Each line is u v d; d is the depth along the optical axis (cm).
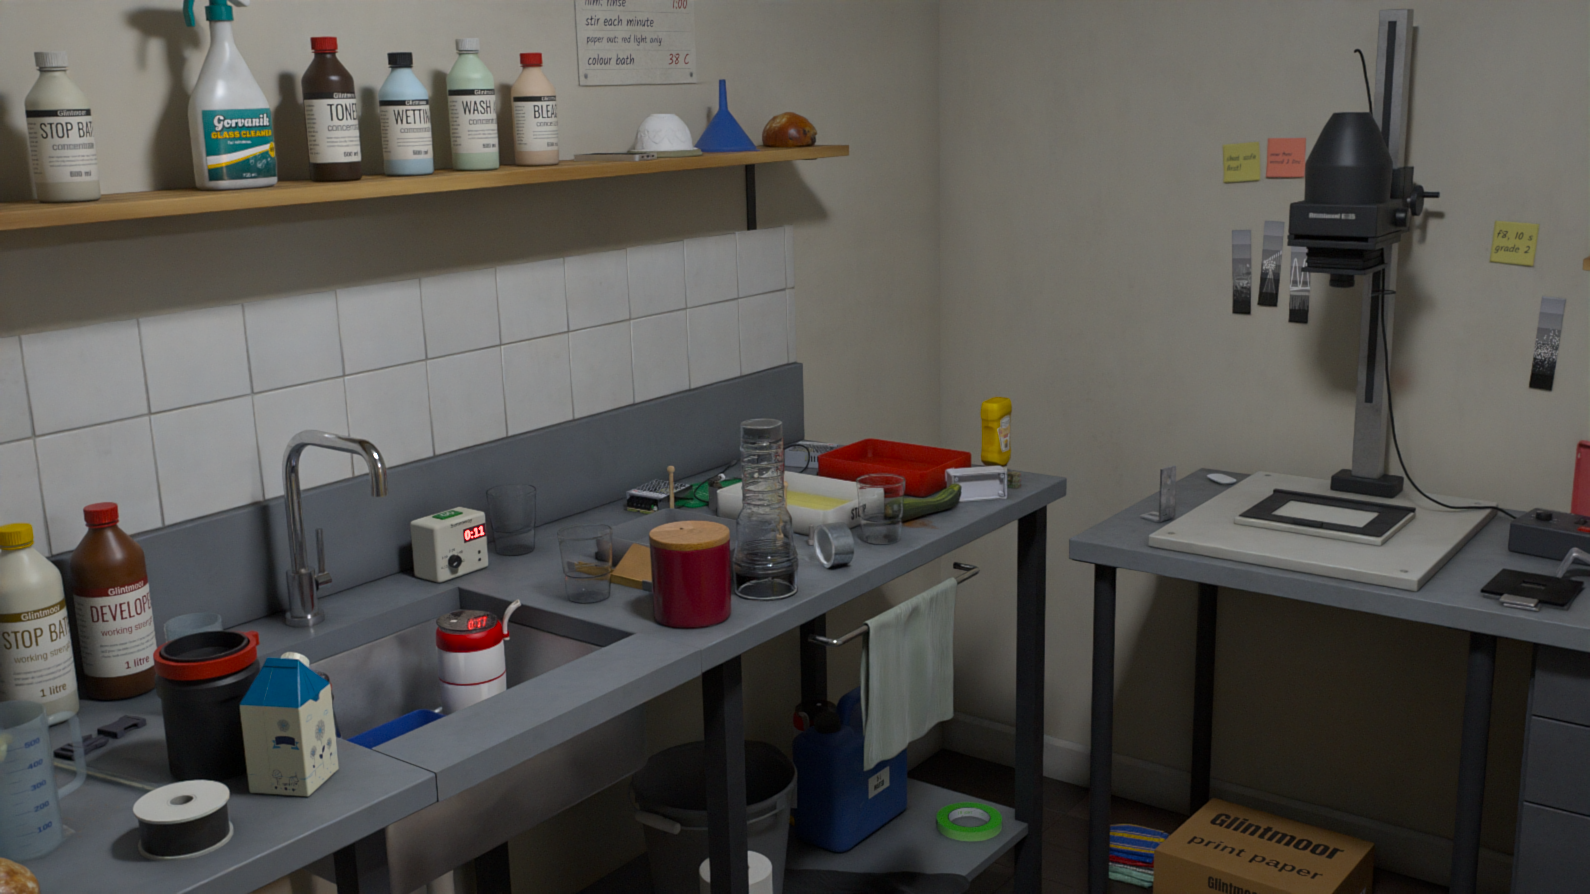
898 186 335.8
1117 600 343.1
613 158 245.7
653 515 245.4
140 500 199.5
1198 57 307.7
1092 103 323.2
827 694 336.8
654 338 276.4
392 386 230.3
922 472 267.0
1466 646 298.9
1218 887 295.2
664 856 250.8
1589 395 277.0
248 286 209.2
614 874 277.9
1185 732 339.4
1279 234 304.8
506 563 236.8
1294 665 321.0
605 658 196.4
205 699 161.0
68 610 191.7
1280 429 312.7
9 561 175.1
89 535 183.7
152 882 143.0
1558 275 276.1
